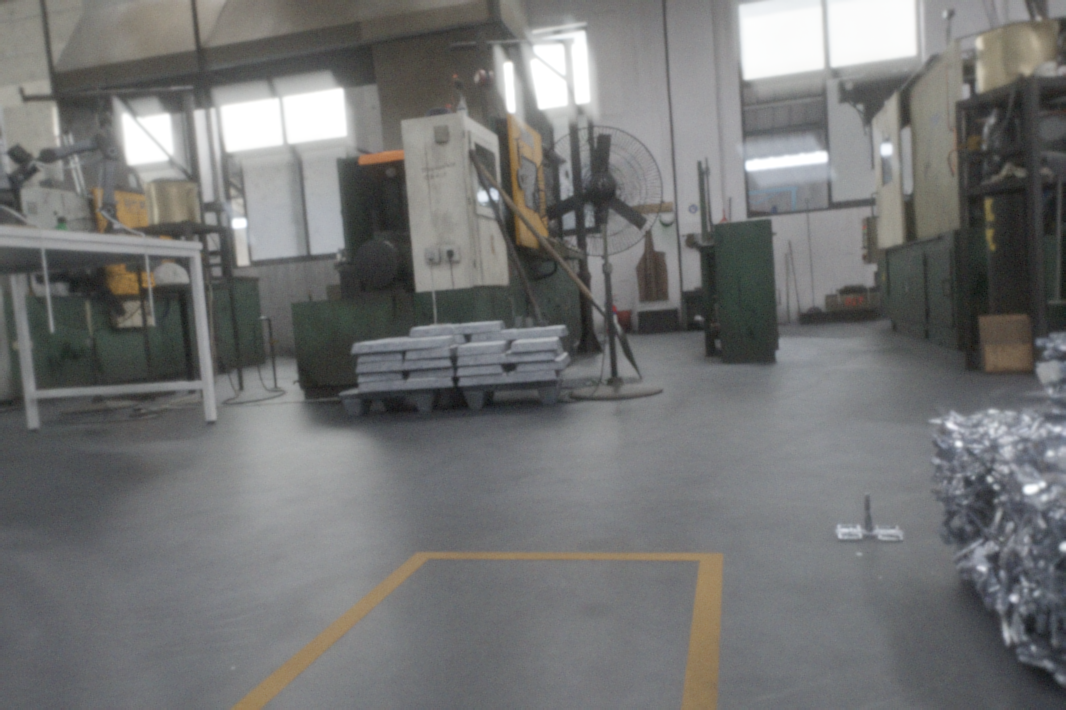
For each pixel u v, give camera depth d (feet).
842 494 6.038
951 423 4.284
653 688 3.296
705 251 19.116
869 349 17.928
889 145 23.047
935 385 11.458
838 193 33.255
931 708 3.001
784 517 5.555
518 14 26.563
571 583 4.579
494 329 13.329
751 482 6.612
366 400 13.290
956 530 4.396
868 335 22.243
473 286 15.254
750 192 37.607
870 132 23.332
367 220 19.923
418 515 6.371
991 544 3.633
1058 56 15.424
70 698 3.644
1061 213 14.283
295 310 16.206
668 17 33.127
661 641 3.731
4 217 10.253
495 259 16.519
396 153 18.313
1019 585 3.172
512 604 4.329
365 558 5.354
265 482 8.184
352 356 15.979
